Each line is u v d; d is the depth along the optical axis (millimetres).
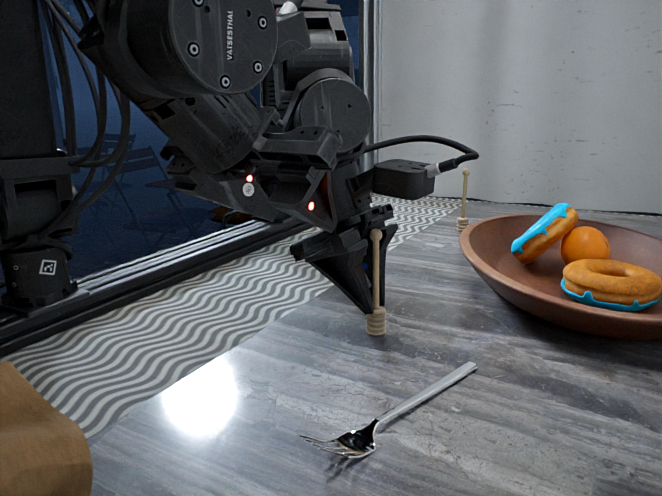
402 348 509
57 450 300
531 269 682
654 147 994
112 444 379
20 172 482
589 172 1042
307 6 517
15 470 283
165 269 679
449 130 1173
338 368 475
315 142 320
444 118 1169
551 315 506
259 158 359
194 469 352
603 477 336
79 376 476
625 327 458
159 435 388
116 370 485
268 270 746
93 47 279
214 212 4760
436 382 435
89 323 587
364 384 448
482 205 1112
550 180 1095
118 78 286
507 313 582
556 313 495
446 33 1119
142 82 267
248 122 340
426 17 1130
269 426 395
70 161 501
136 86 278
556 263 702
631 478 335
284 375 465
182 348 524
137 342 539
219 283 700
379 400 425
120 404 432
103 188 504
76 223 559
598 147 1024
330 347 514
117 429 396
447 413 406
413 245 841
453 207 1110
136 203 5740
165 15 229
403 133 1235
